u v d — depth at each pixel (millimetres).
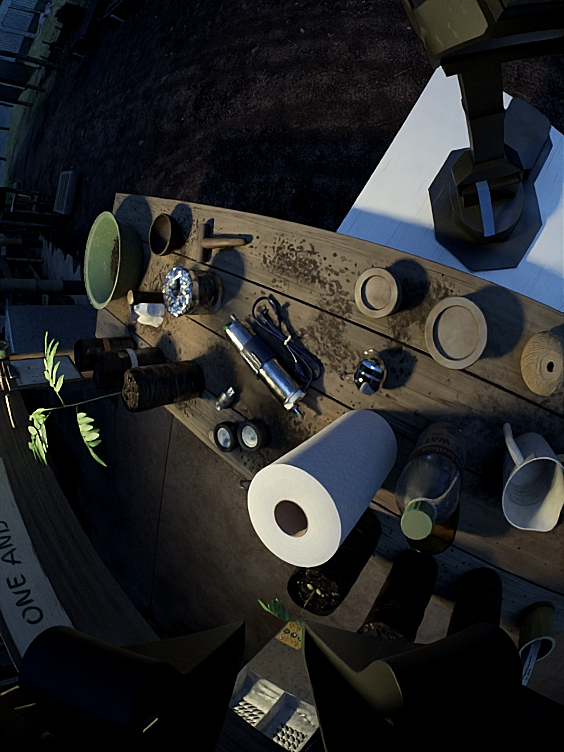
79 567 345
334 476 310
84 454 2914
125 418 2231
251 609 1484
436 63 116
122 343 889
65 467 2925
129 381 618
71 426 3125
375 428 433
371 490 350
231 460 689
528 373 293
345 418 460
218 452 715
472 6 67
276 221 599
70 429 3161
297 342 576
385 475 406
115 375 708
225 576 1610
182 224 778
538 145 316
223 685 51
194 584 1819
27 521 373
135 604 2560
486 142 252
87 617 277
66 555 353
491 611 248
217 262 701
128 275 855
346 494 302
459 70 122
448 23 85
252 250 637
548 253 361
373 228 570
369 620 302
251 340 577
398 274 456
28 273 3340
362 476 339
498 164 277
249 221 641
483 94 192
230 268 676
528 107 314
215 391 714
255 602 1463
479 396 376
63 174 2945
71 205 2900
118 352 741
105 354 710
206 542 1701
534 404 321
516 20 58
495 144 251
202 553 1733
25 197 3677
